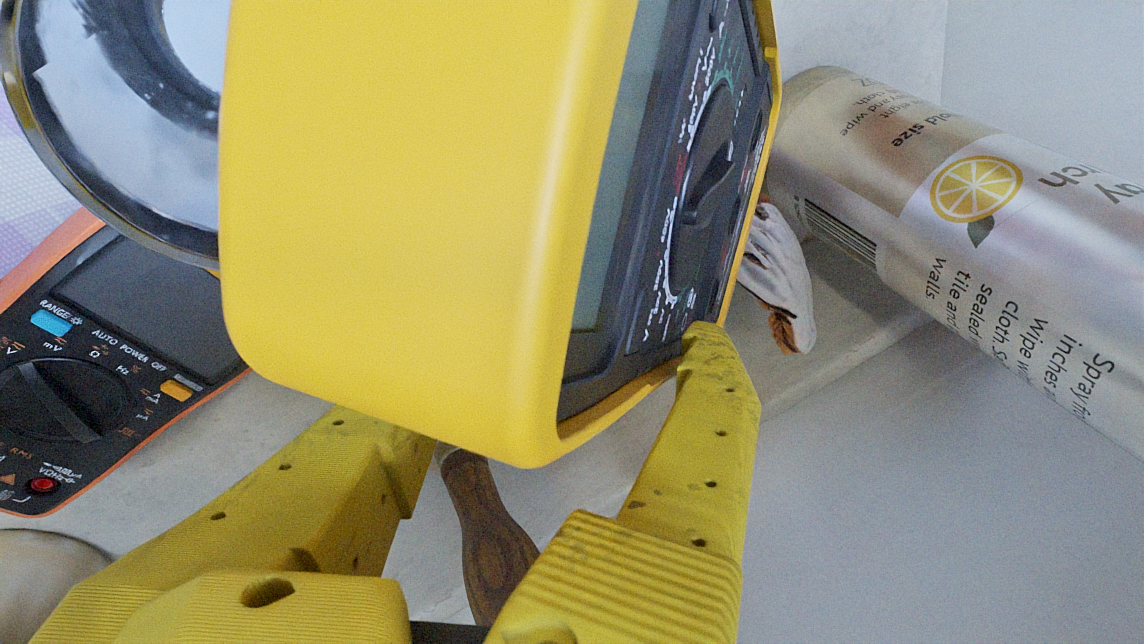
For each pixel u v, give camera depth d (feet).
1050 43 1.341
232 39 0.175
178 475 0.911
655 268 0.314
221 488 0.953
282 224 0.180
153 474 0.894
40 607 0.853
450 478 0.746
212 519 0.265
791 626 0.792
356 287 0.176
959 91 1.338
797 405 0.986
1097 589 0.719
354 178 0.168
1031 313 0.627
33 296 0.612
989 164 0.692
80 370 0.670
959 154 0.717
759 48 0.417
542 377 0.172
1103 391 0.585
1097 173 0.651
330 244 0.175
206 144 0.580
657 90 0.251
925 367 0.958
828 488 0.888
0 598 0.826
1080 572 0.734
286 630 0.179
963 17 1.502
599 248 0.249
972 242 0.674
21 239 0.668
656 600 0.185
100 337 0.655
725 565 0.200
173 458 0.892
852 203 0.801
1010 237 0.646
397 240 0.168
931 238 0.712
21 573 0.848
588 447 1.001
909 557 0.799
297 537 0.253
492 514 0.692
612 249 0.264
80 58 0.460
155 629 0.191
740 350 1.026
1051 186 0.645
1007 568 0.758
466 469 0.744
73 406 0.683
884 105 0.815
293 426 0.940
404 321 0.174
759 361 1.001
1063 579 0.734
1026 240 0.634
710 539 0.248
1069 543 0.755
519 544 0.654
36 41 0.395
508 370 0.166
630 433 0.992
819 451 0.927
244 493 0.277
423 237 0.165
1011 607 0.733
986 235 0.664
